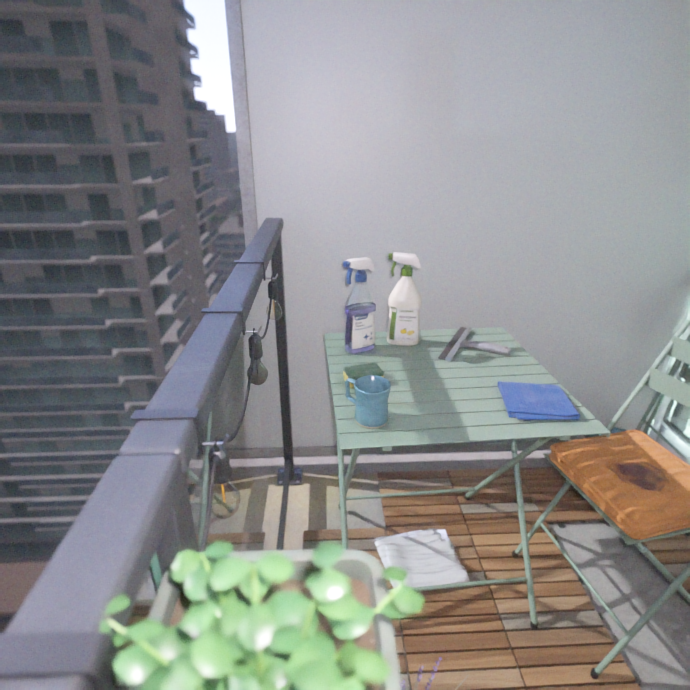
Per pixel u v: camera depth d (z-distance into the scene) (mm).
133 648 250
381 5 1347
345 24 1362
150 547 349
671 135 1538
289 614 254
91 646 261
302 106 1445
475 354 1374
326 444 1990
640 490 1152
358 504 1820
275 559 244
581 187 1594
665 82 1471
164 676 280
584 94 1473
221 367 595
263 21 1348
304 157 1507
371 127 1481
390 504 1792
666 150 1558
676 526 1092
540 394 1147
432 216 1608
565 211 1625
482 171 1555
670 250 1706
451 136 1504
